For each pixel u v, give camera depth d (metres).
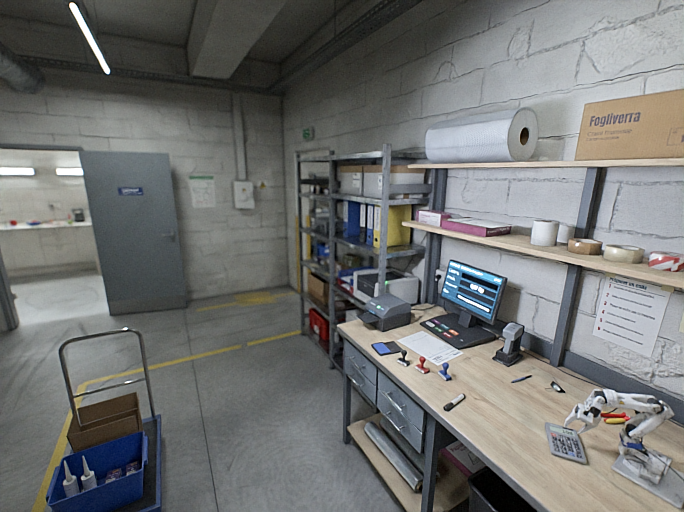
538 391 1.427
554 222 1.414
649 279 1.042
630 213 1.323
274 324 3.979
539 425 1.235
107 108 3.746
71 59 3.510
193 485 1.940
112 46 3.647
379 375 1.700
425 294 2.405
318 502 1.846
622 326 1.390
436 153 1.783
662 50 1.188
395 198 2.144
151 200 3.982
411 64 2.311
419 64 2.244
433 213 1.950
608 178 1.374
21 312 4.252
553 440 1.143
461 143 1.617
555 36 1.488
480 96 1.859
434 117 2.180
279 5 2.190
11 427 2.365
